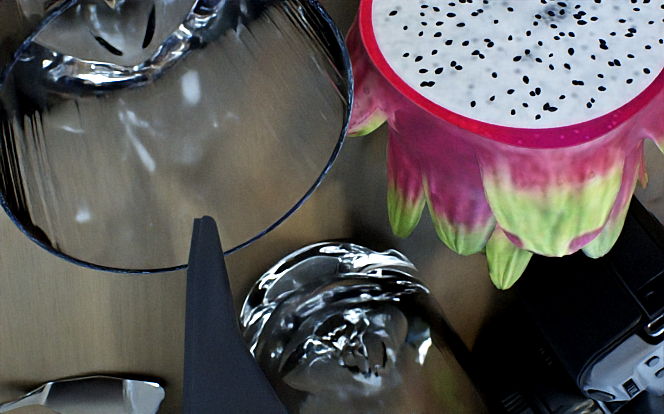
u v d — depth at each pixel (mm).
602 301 400
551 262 421
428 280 431
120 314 382
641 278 396
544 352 445
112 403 406
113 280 371
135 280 375
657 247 399
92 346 388
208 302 139
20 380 386
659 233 403
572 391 431
